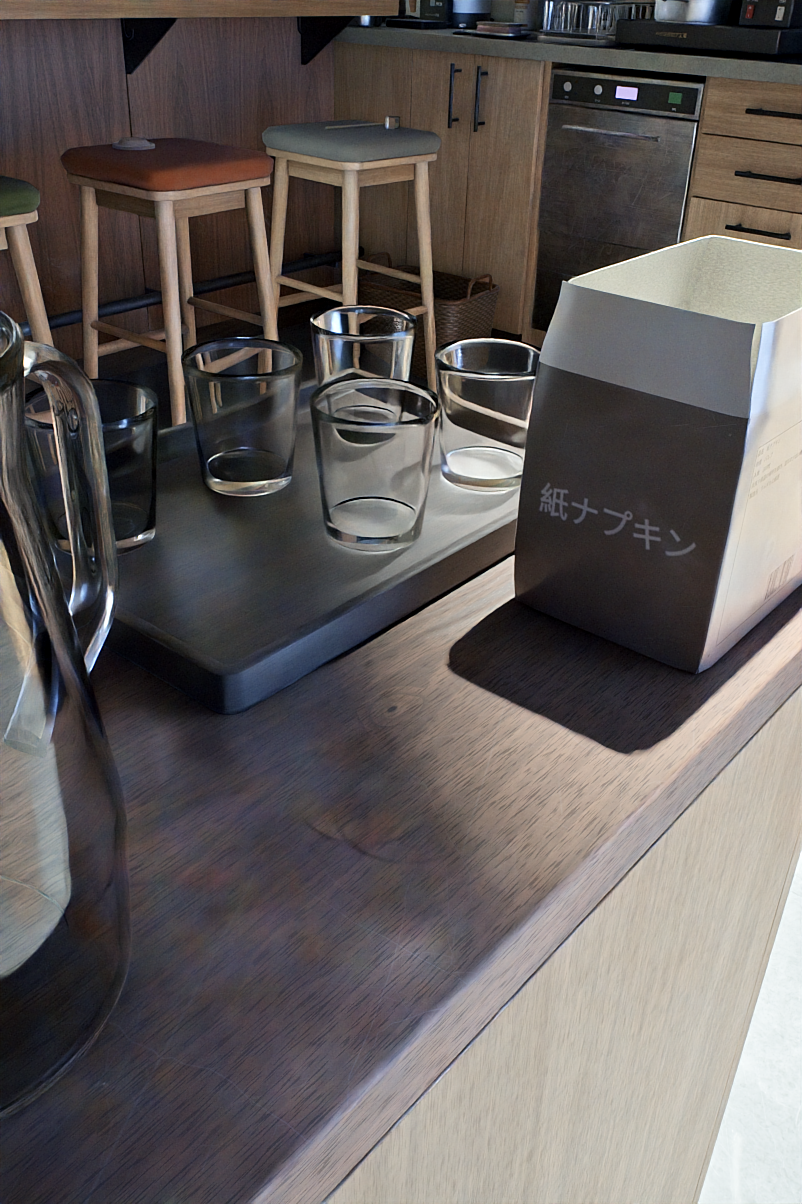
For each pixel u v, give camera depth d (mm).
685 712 388
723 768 406
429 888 310
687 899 431
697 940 470
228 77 2974
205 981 279
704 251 465
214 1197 230
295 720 376
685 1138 625
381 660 410
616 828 335
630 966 399
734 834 454
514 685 399
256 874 312
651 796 349
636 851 354
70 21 2570
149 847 320
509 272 3214
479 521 500
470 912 302
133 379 3027
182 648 376
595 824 335
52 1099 249
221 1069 257
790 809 528
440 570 443
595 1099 428
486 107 3057
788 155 2588
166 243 2161
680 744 372
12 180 1902
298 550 469
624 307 370
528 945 305
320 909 301
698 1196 750
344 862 318
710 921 477
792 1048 1207
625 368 376
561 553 424
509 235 3166
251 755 359
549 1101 378
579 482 405
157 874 311
